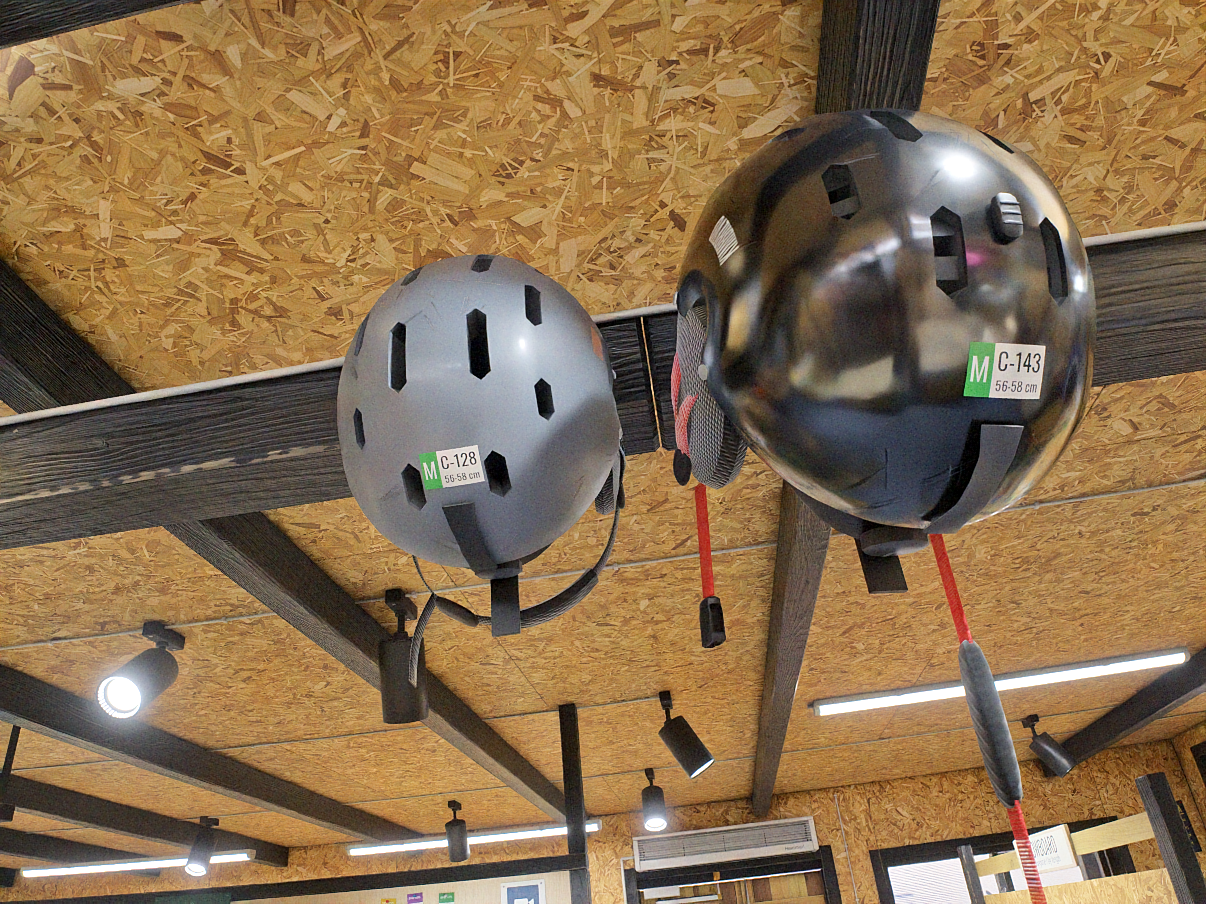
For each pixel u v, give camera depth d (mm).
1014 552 2158
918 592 2341
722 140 988
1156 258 703
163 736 2880
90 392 1170
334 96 893
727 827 4899
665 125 964
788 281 378
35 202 968
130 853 5155
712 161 1014
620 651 2539
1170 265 697
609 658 2587
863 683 3111
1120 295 689
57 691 2413
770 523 1879
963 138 384
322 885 2772
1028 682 3169
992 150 383
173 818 4255
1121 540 2160
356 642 2001
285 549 1707
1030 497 1887
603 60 886
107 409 791
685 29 864
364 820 4454
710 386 429
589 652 2522
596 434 576
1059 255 366
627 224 1089
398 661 1943
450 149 966
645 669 2715
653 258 1146
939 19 874
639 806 5067
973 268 349
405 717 1930
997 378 352
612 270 1159
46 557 1724
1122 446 1720
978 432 359
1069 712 3930
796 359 376
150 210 997
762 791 4286
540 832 4588
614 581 2079
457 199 1030
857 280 359
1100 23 888
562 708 2969
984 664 481
